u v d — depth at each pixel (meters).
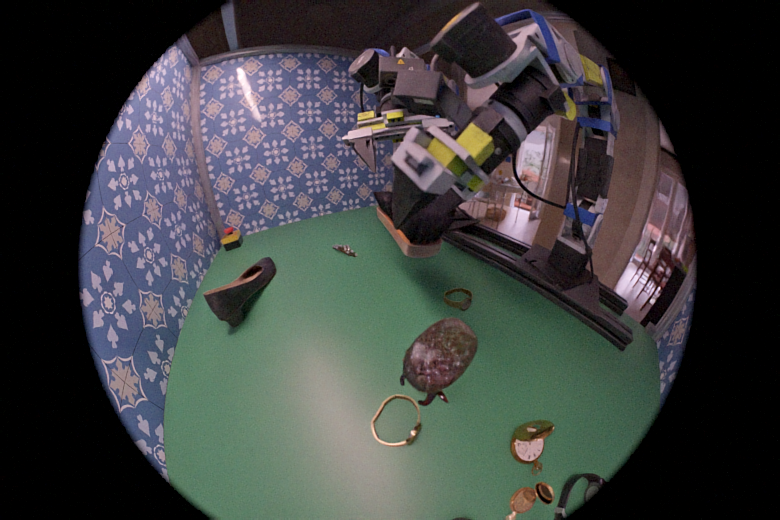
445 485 0.091
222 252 0.520
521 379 0.182
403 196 0.138
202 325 0.243
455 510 0.064
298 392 0.180
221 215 0.553
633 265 1.684
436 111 0.151
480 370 0.205
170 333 0.182
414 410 0.169
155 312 0.157
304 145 0.626
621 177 0.336
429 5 0.500
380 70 0.159
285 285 0.367
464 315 0.294
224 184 0.509
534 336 0.239
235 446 0.099
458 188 0.218
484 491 0.076
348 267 0.430
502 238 0.513
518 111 0.098
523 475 0.077
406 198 0.137
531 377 0.180
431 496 0.083
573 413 0.114
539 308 0.292
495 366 0.207
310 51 0.387
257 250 0.522
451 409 0.166
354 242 0.552
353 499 0.081
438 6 0.469
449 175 0.117
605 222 0.485
